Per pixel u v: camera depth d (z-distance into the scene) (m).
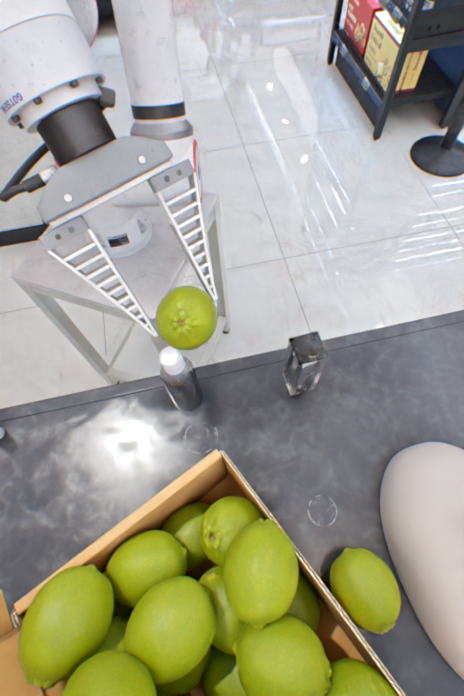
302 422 0.480
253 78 2.343
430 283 1.604
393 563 0.404
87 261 0.317
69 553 0.417
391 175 1.916
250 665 0.264
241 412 0.488
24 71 0.242
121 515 0.434
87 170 0.289
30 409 0.495
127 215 0.786
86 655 0.268
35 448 0.471
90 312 1.571
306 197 1.855
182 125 0.669
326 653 0.367
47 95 0.255
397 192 1.859
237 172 1.948
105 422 0.485
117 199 0.724
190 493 0.382
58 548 0.419
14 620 0.296
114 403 0.496
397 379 0.504
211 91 2.288
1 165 1.429
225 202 1.849
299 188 1.885
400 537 0.387
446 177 1.900
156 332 0.361
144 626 0.270
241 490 0.427
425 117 2.128
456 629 0.342
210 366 0.518
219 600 0.310
